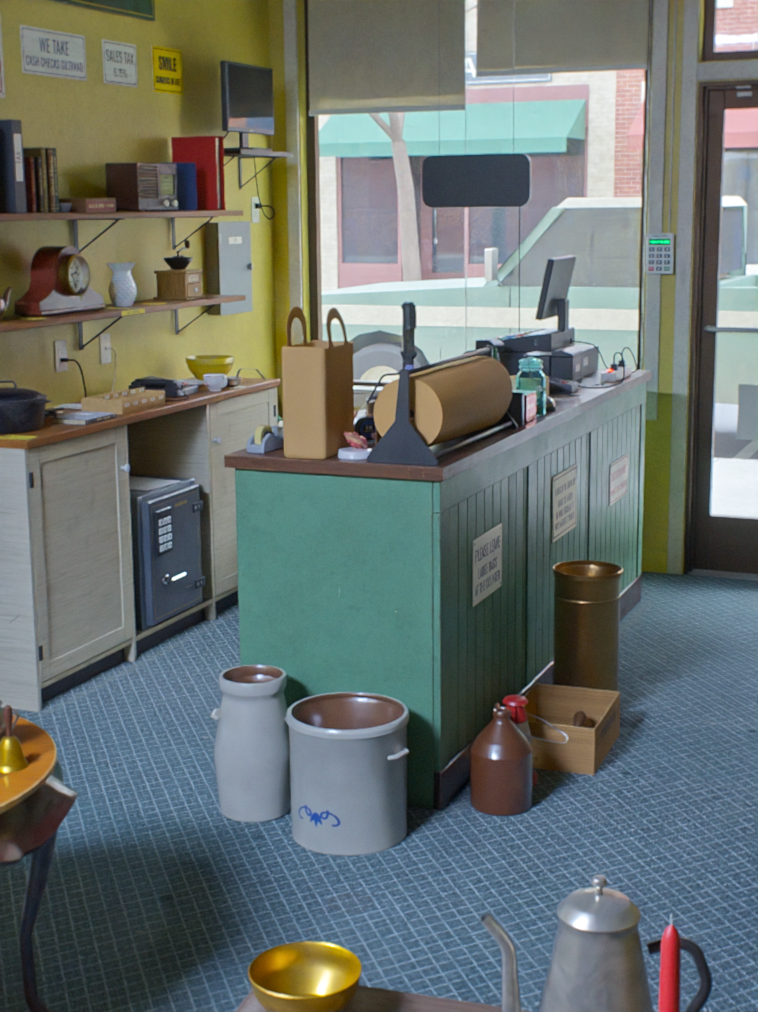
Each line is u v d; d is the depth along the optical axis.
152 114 6.135
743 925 3.475
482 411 4.300
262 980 1.741
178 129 6.330
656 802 4.186
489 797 4.094
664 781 4.336
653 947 1.478
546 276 5.773
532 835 3.975
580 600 4.750
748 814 4.099
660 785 4.307
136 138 6.036
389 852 3.880
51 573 5.011
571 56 6.555
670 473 6.660
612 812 4.120
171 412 5.618
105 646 5.334
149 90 6.102
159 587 5.613
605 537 5.697
